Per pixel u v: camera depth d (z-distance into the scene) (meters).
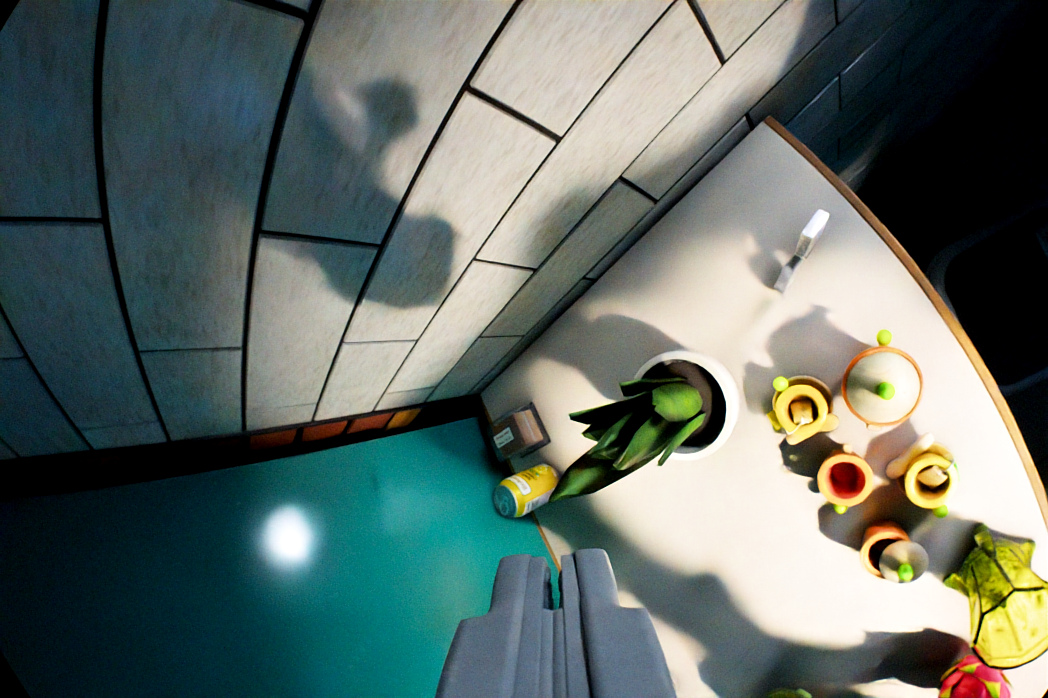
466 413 0.849
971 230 0.671
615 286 0.518
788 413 0.345
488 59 0.199
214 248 0.210
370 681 0.379
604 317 0.533
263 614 0.354
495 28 0.182
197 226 0.190
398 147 0.225
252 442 0.471
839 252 0.322
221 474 0.420
